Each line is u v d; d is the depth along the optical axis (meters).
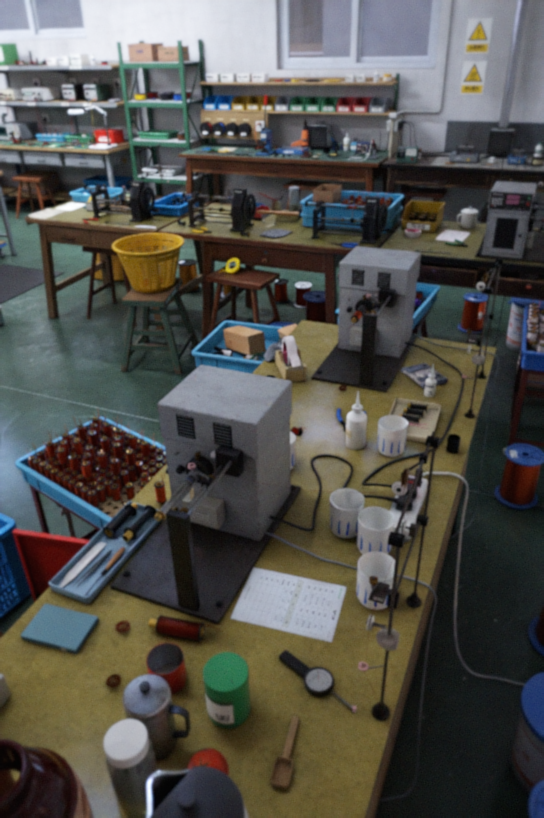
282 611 1.303
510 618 2.226
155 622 1.256
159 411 1.389
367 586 1.269
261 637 1.250
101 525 1.943
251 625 1.275
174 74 6.478
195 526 1.518
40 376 3.895
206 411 1.345
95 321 4.614
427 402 2.006
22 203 7.907
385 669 1.043
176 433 1.401
